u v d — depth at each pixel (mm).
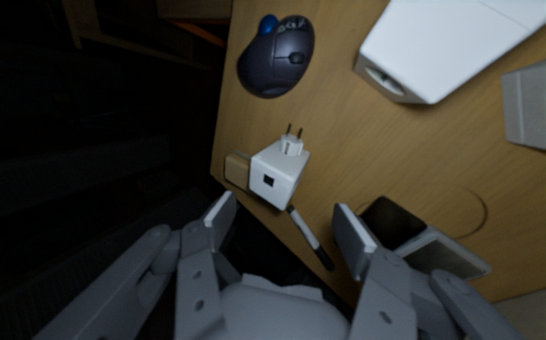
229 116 300
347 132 191
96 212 1593
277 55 179
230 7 324
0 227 1254
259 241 636
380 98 164
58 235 1404
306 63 183
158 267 68
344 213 87
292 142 192
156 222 1552
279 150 205
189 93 1595
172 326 301
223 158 351
